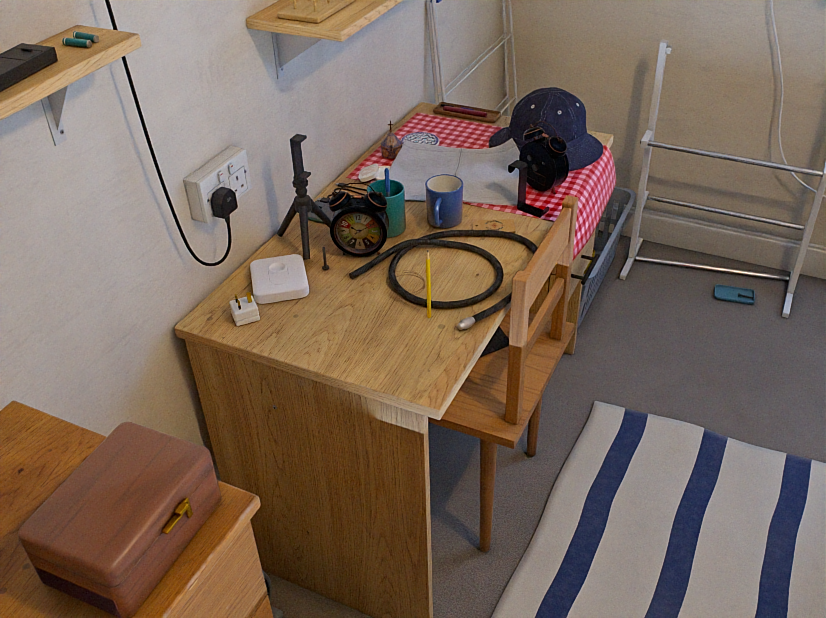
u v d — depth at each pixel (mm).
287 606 1936
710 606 1896
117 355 1480
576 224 1880
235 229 1716
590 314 2762
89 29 1194
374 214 1672
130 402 1544
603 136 2152
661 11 2625
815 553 1994
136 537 934
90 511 963
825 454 2250
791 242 2863
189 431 1743
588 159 2032
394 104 2245
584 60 2827
